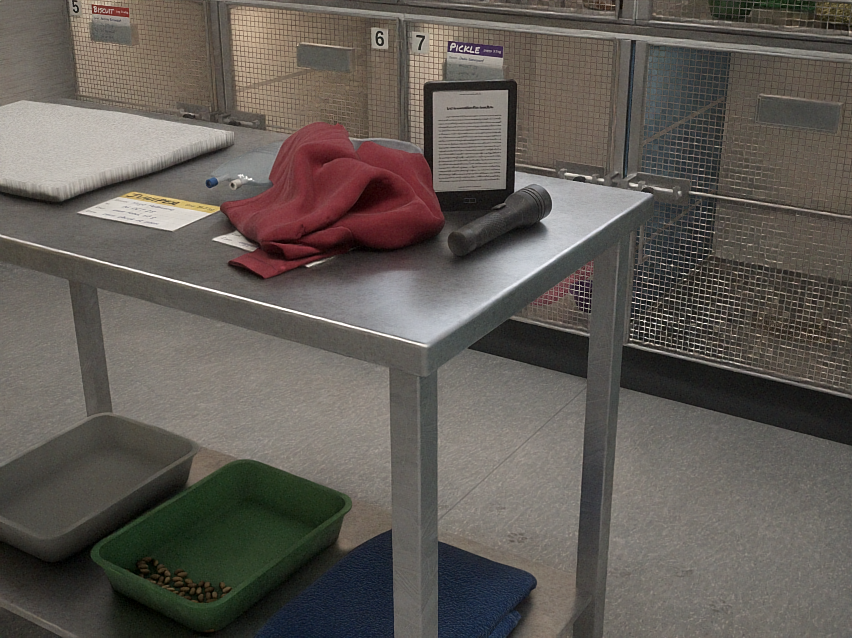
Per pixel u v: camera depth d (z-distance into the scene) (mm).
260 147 1549
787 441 2625
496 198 1415
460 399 2824
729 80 3116
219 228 1360
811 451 2582
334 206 1265
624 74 2537
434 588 1220
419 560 1180
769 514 2347
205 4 3097
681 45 2431
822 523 2316
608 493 1639
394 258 1263
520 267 1236
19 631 2014
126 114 1802
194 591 1683
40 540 1735
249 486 1924
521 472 2503
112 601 1680
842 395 2503
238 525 1854
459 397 2833
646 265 2861
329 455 2574
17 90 3496
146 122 1753
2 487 1912
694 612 2055
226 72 3155
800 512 2353
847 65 2939
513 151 1394
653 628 2015
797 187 3115
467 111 1369
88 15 3463
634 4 2473
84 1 3339
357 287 1184
